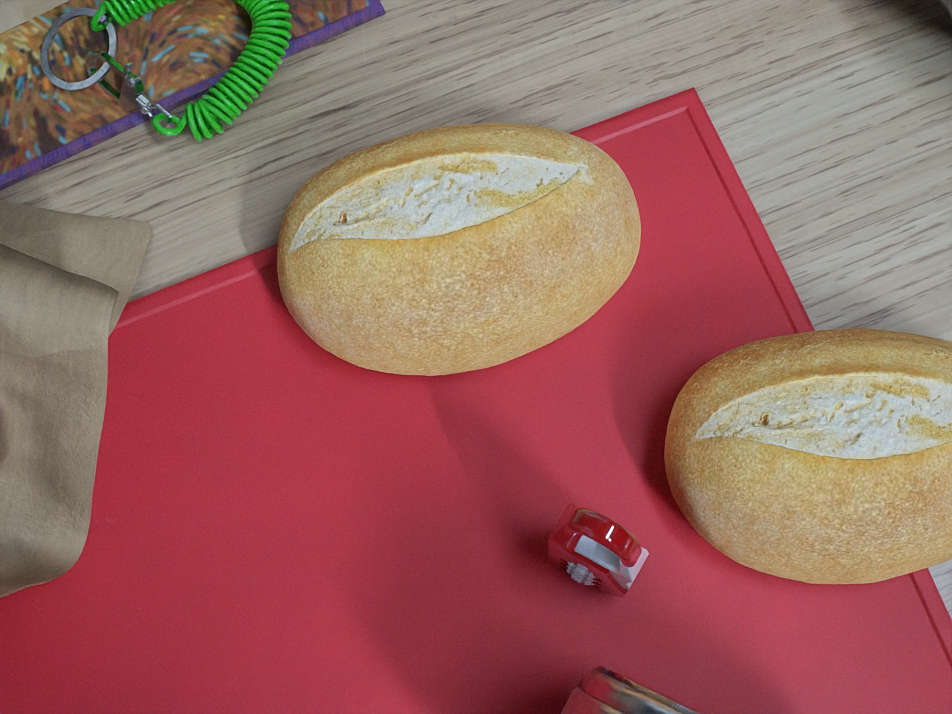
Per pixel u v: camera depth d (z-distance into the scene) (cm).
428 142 39.3
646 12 45.6
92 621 40.2
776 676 39.5
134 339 42.5
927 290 42.8
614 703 31.4
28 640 40.0
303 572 40.5
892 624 39.8
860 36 45.3
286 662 39.8
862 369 36.8
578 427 41.6
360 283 38.4
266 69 43.8
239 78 43.6
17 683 39.7
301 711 39.4
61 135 44.4
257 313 42.7
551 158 39.0
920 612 39.9
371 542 40.7
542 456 41.3
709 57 45.1
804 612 40.0
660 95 44.8
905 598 40.0
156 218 43.9
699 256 43.0
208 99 43.6
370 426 41.7
